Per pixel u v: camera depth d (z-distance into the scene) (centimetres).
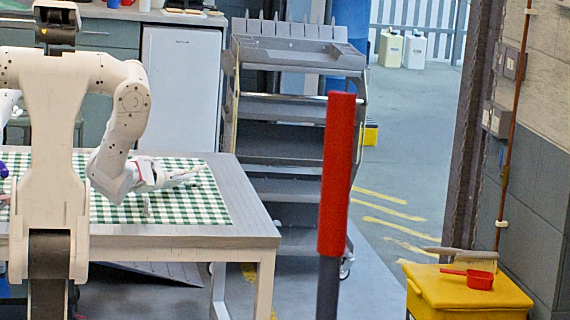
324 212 92.6
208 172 359.4
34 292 266.0
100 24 603.8
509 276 326.6
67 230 265.2
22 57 254.9
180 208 319.2
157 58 616.6
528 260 314.0
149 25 616.9
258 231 307.5
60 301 269.2
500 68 329.3
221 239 300.5
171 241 296.6
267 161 473.9
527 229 315.2
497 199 336.9
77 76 258.2
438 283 308.3
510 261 326.2
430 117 859.9
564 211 292.9
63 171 260.4
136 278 465.6
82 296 440.4
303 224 519.7
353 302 467.0
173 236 296.3
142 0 612.3
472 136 351.4
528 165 315.8
